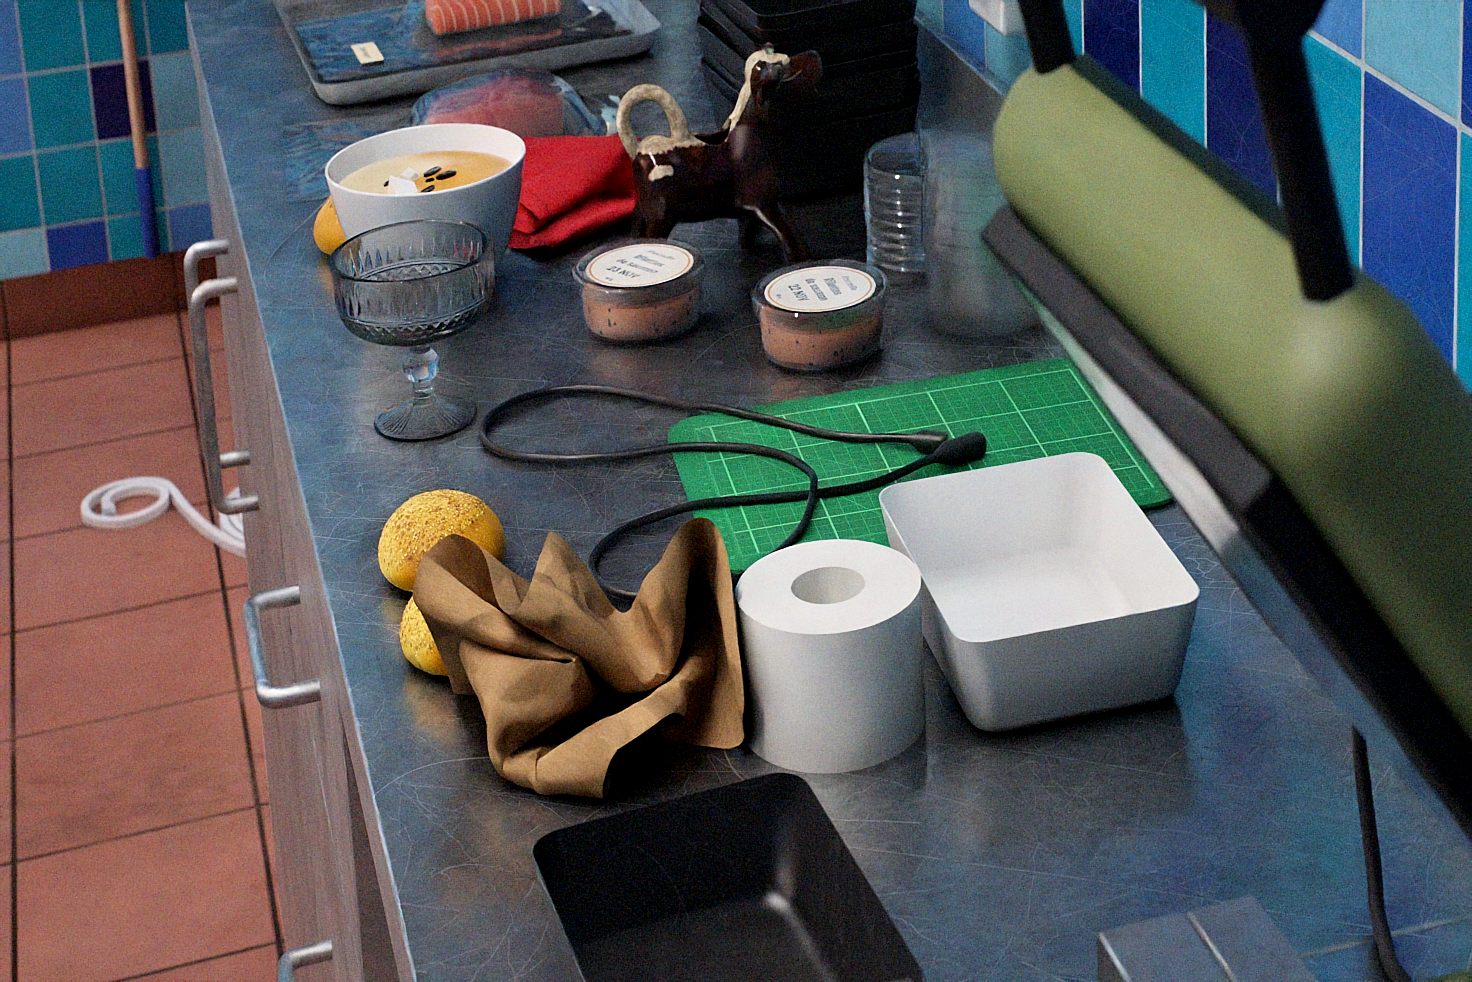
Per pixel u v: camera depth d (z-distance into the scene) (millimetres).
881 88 2201
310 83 2586
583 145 2290
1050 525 1623
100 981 3256
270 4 2838
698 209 2065
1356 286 711
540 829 1410
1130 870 1340
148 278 5108
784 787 1329
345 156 2094
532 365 1950
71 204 5040
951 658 1464
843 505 1708
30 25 4950
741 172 2065
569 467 1794
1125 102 853
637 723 1426
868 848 1373
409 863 1392
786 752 1442
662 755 1466
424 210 1998
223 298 2847
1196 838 1361
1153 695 1468
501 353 1973
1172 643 1458
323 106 2521
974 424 1800
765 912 1327
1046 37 887
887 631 1429
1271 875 1329
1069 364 1875
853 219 2164
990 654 1433
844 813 1402
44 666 3952
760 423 1825
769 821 1331
